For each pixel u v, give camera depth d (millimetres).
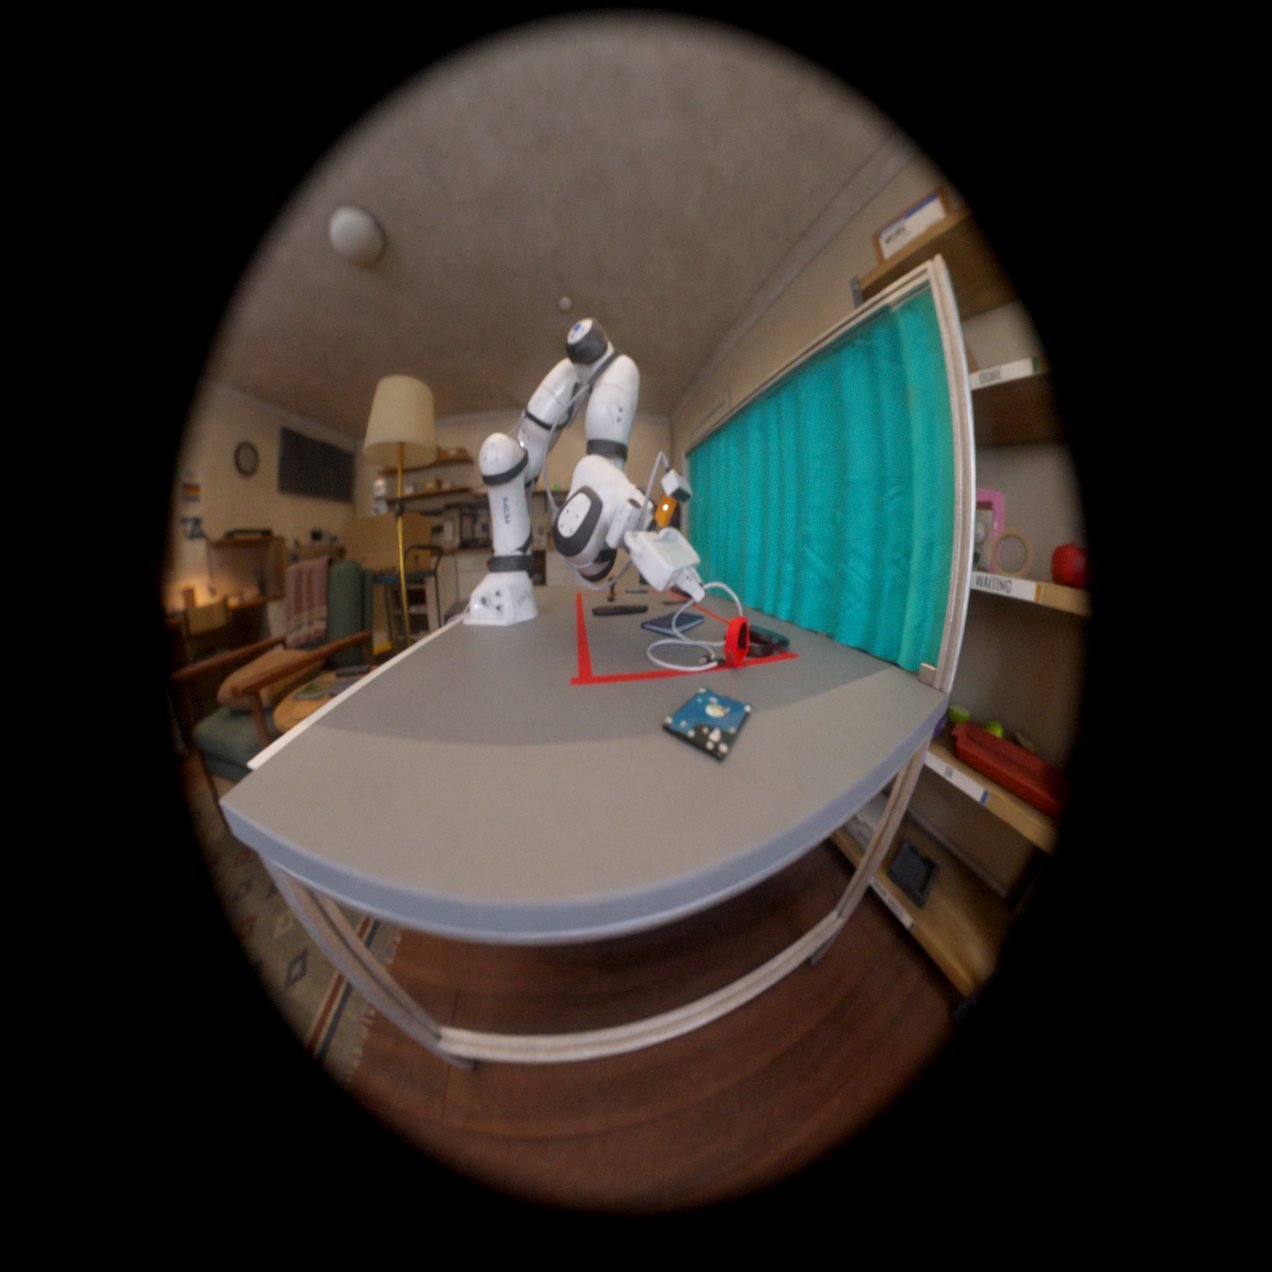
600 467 436
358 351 1078
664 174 582
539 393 540
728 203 659
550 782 179
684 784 180
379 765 152
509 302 1258
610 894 108
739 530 914
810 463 533
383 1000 115
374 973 123
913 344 214
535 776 182
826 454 488
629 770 195
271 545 1085
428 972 330
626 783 182
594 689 321
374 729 189
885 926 349
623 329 1642
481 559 2411
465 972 367
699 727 235
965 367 132
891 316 238
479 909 93
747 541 836
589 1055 201
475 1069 194
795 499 613
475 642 465
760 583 806
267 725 354
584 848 132
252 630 894
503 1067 216
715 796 167
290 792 88
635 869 121
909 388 249
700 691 301
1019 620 233
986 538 253
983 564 266
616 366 451
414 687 281
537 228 810
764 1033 268
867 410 353
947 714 433
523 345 1709
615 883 113
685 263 1047
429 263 784
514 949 456
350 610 848
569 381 545
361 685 263
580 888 109
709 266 1039
